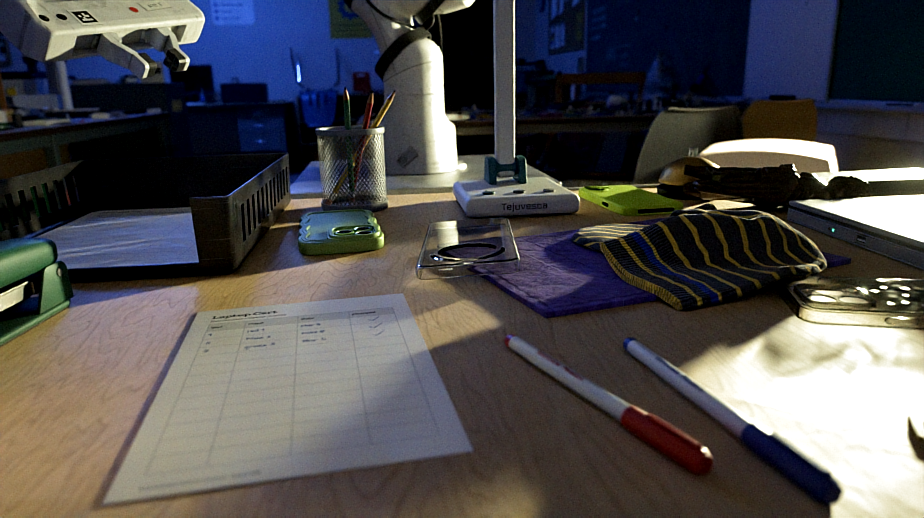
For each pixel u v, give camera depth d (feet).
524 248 1.879
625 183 15.737
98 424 0.973
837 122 8.227
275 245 2.050
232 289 1.611
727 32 10.729
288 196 2.714
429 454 0.869
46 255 1.431
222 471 0.842
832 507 0.746
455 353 1.196
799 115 8.071
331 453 0.877
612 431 0.918
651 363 1.089
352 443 0.900
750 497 0.767
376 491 0.796
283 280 1.676
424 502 0.772
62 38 1.902
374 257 1.878
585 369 1.117
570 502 0.766
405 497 0.783
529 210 2.361
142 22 2.133
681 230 1.592
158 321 1.401
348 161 2.466
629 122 9.533
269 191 2.265
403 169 3.861
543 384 1.066
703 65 11.589
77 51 2.009
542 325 1.323
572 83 13.670
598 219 2.315
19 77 12.691
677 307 1.388
